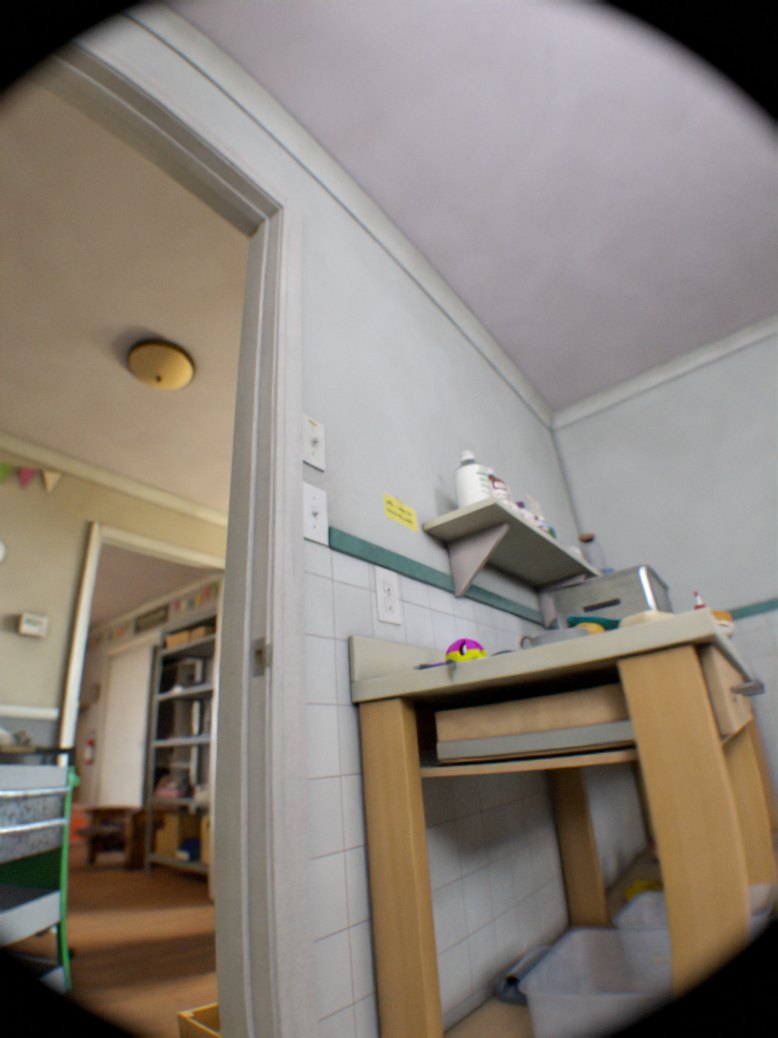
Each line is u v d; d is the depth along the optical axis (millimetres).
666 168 1492
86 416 2454
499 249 1785
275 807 634
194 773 3920
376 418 1226
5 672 2190
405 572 1076
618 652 582
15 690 2198
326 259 1307
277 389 941
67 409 2390
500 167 1500
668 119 1337
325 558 897
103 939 1894
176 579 4684
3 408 2324
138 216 1550
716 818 470
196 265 1751
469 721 748
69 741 2301
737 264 1848
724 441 2163
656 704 546
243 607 775
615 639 589
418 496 1262
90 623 5888
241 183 1132
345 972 624
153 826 3678
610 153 1454
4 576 2328
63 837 1366
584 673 715
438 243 1751
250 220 1214
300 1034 523
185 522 3311
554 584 1675
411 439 1341
